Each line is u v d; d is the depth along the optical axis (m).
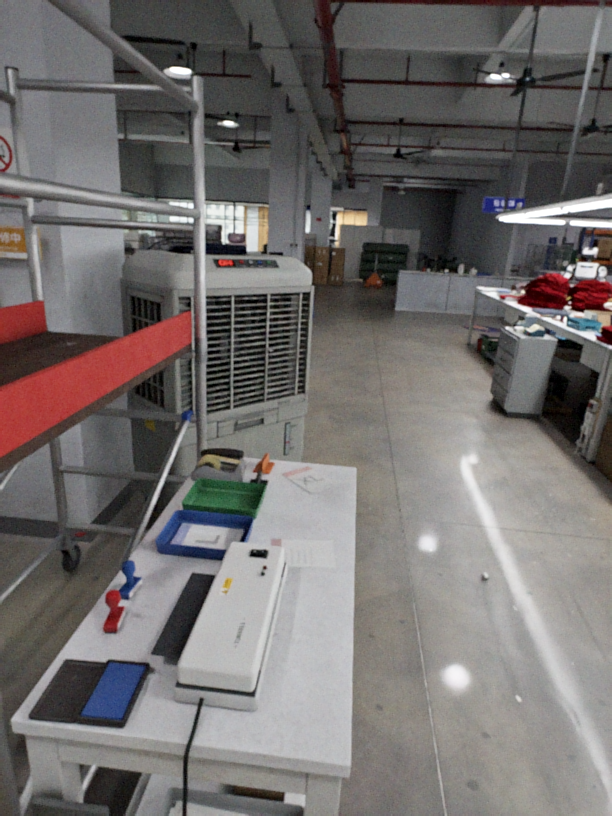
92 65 2.304
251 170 19.553
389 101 10.114
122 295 2.570
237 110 10.435
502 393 5.064
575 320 4.487
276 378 2.839
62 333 1.981
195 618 0.932
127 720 0.766
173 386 2.362
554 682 1.959
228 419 2.621
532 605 2.373
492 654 2.074
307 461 3.751
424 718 1.779
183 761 0.727
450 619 2.253
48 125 2.041
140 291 2.425
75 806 0.795
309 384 5.714
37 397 1.015
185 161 19.538
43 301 1.966
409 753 1.655
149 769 0.780
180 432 1.980
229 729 0.765
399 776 1.582
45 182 0.928
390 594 2.390
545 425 4.820
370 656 2.028
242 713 0.791
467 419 4.861
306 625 0.977
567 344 8.639
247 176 19.634
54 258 2.206
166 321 1.681
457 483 3.542
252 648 0.813
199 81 1.694
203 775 0.772
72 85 1.735
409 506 3.196
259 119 13.203
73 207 2.243
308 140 10.665
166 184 20.018
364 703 1.822
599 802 1.544
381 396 5.425
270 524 1.309
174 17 7.321
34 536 2.670
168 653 0.852
